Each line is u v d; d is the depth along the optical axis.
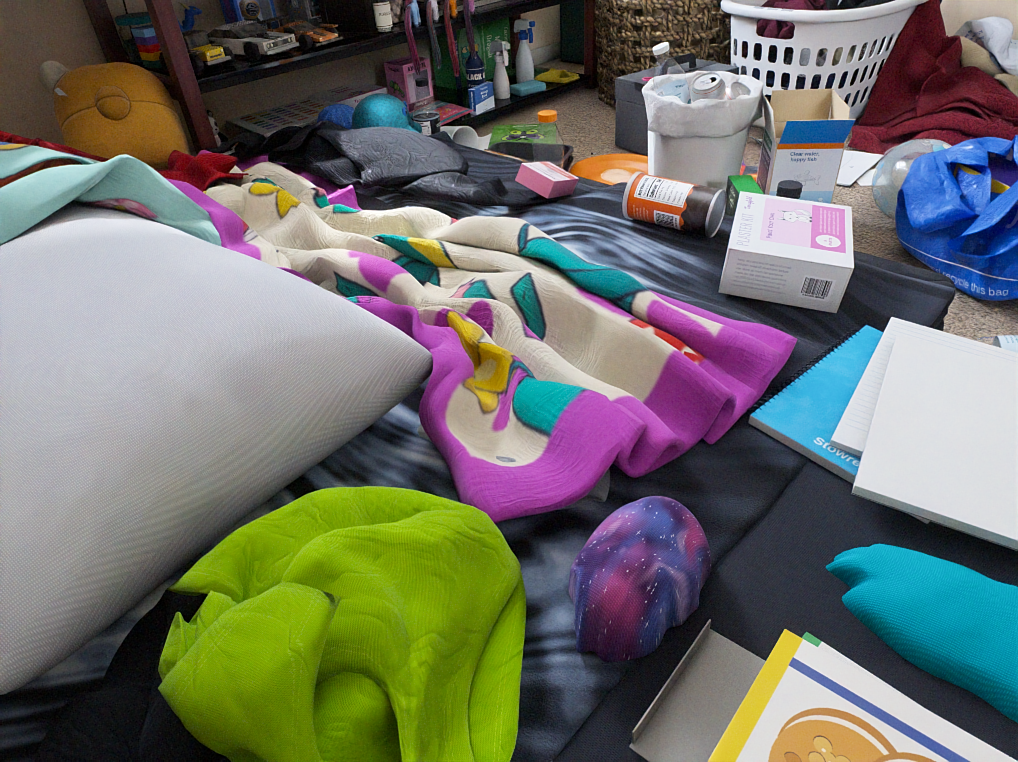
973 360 0.756
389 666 0.429
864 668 0.516
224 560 0.518
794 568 0.591
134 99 1.433
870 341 0.827
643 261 1.073
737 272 0.976
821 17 1.705
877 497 0.615
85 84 1.408
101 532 0.514
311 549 0.464
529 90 2.266
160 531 0.548
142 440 0.547
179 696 0.394
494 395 0.775
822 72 1.817
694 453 0.710
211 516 0.588
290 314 0.664
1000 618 0.505
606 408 0.681
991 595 0.523
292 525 0.548
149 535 0.541
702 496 0.660
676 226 1.129
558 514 0.655
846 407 0.735
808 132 1.296
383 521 0.580
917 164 1.257
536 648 0.543
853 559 0.567
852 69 1.836
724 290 1.002
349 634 0.431
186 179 1.311
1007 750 0.464
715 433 0.720
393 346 0.702
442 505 0.573
